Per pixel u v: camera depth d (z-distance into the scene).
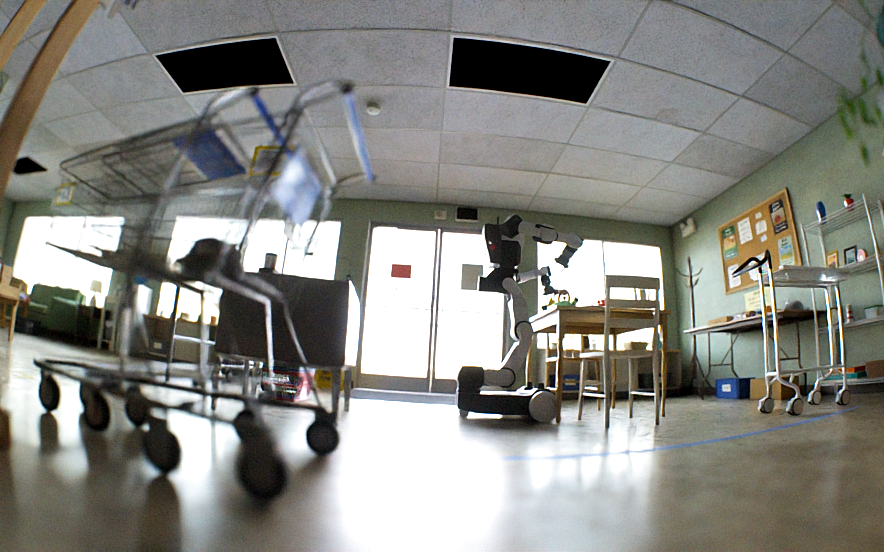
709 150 3.293
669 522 0.619
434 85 2.892
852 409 1.410
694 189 4.118
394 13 2.171
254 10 2.037
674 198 4.418
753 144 3.025
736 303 3.775
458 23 2.249
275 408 2.091
